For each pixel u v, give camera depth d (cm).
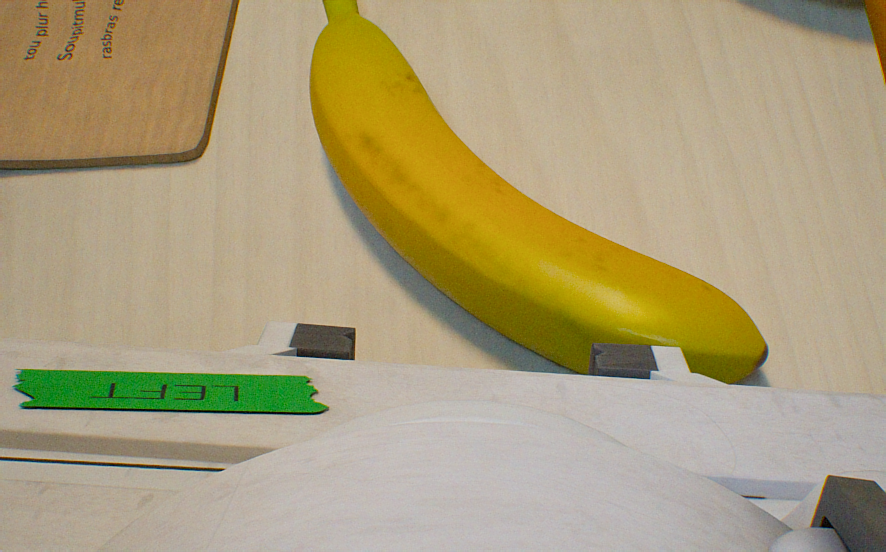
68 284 49.0
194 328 47.2
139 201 50.1
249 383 22.4
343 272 47.2
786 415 22.6
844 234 44.5
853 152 45.8
